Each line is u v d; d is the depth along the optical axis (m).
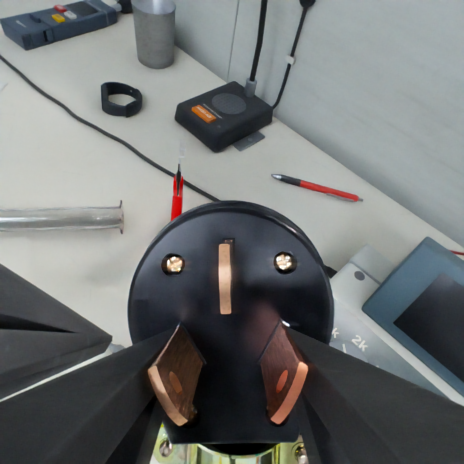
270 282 0.104
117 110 0.560
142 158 0.523
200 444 0.108
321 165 0.578
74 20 0.678
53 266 0.403
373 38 0.478
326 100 0.569
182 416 0.071
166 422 0.103
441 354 0.336
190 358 0.095
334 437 0.063
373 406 0.055
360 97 0.528
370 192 0.556
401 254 0.489
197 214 0.105
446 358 0.334
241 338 0.103
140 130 0.564
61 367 0.095
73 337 0.091
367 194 0.552
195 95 0.643
